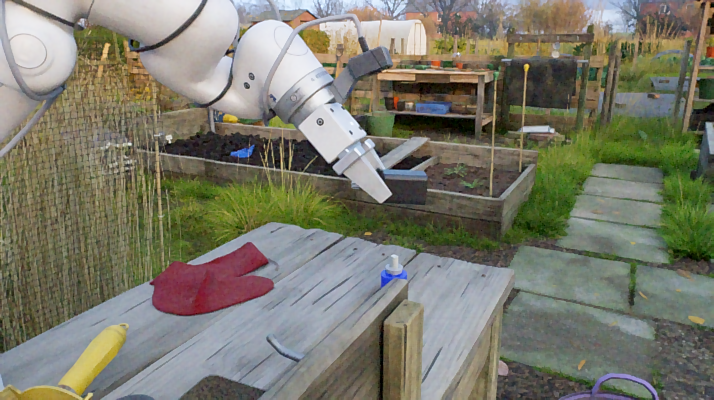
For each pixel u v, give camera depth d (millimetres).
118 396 591
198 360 655
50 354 671
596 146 5206
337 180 3593
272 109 600
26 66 458
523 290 2567
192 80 568
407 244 3129
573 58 6136
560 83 5861
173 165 4353
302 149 4399
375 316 379
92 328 730
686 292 2530
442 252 3029
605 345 2105
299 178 3749
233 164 4027
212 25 521
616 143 5717
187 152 4421
